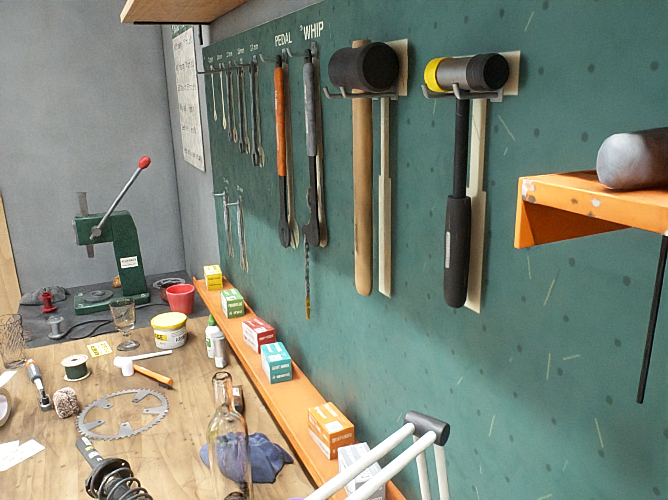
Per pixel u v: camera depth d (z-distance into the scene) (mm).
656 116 350
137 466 1060
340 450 794
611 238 395
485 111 501
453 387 615
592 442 438
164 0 1126
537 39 432
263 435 1094
